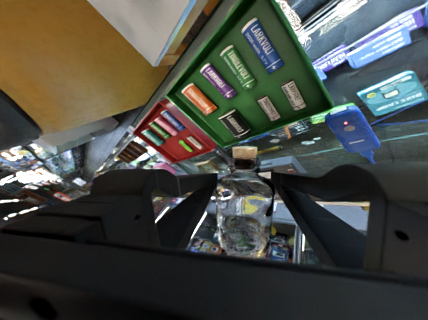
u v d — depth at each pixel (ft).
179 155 1.444
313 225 0.185
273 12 0.459
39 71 1.876
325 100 0.591
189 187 0.219
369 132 0.534
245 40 0.540
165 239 0.192
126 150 1.879
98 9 0.943
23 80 1.816
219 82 0.655
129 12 0.887
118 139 8.518
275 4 0.400
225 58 0.569
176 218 0.228
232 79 0.669
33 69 1.827
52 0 1.869
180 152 1.389
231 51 0.547
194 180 0.237
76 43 2.085
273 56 0.508
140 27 0.930
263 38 0.482
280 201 1.452
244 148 0.267
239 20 0.503
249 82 0.604
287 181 0.243
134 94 3.376
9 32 1.607
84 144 12.098
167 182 0.168
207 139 1.048
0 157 14.616
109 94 2.835
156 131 1.264
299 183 0.201
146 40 0.979
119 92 2.989
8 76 1.724
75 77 2.214
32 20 1.729
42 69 1.891
